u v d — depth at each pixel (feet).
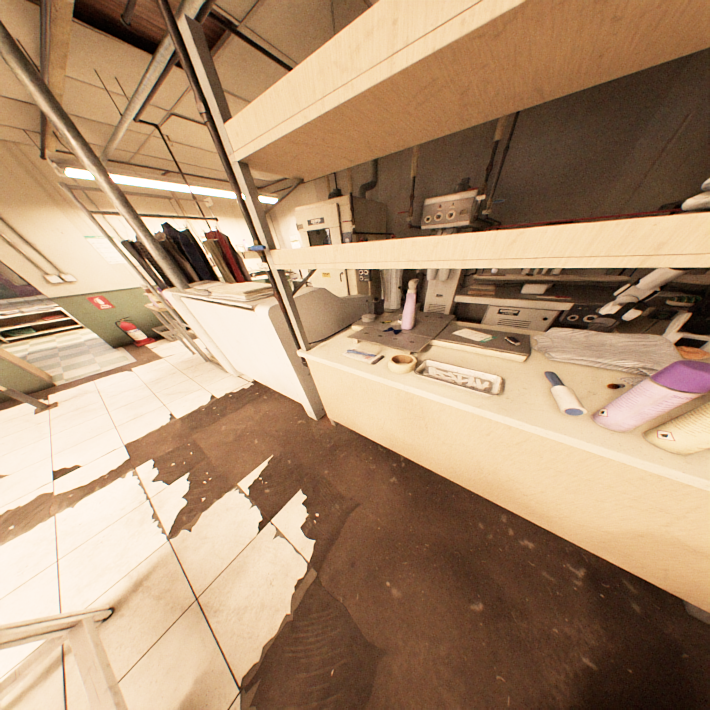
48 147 6.277
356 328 3.600
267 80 4.775
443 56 0.796
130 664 2.094
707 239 0.719
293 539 2.931
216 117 1.414
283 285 2.276
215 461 4.154
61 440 4.884
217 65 4.385
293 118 1.166
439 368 2.321
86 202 7.882
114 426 5.205
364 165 8.710
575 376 2.097
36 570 2.793
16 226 7.010
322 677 1.976
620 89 4.912
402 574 2.554
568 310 5.541
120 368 8.100
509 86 0.975
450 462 2.811
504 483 2.422
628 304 2.971
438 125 1.257
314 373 3.372
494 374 2.054
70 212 7.700
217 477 3.844
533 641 2.076
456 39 0.734
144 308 10.311
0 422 5.603
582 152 5.727
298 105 1.114
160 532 3.102
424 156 7.523
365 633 2.190
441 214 6.040
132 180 6.768
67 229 7.787
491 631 2.144
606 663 1.946
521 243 0.986
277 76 4.701
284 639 2.184
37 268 7.613
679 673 1.882
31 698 1.959
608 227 0.817
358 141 1.382
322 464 3.949
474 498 3.263
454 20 0.711
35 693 1.981
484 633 2.135
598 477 1.633
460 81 0.925
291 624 2.269
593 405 1.728
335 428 4.716
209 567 2.717
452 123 1.246
